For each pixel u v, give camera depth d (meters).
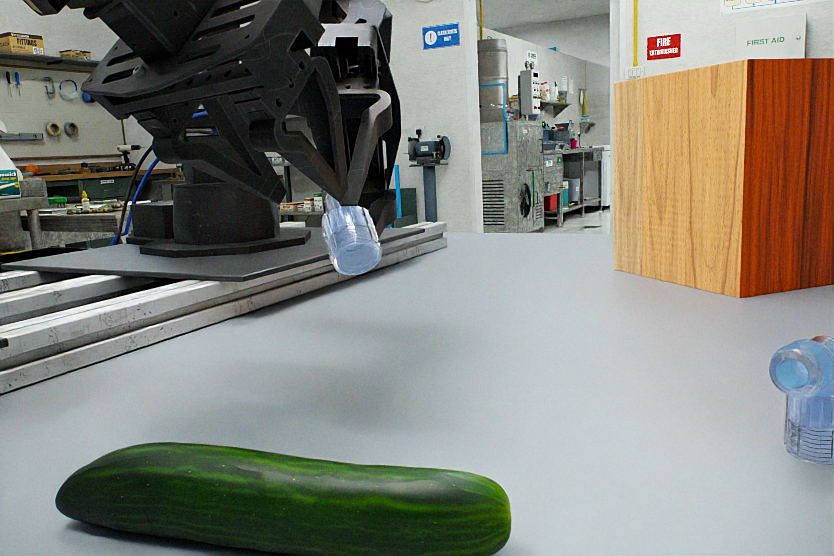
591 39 10.914
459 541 0.245
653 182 0.765
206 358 0.559
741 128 0.642
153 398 0.470
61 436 0.412
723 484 0.314
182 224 0.864
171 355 0.573
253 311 0.723
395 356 0.537
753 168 0.648
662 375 0.462
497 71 6.624
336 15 0.565
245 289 0.712
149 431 0.412
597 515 0.293
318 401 0.447
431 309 0.689
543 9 10.140
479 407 0.422
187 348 0.592
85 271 0.768
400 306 0.710
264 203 0.874
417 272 0.903
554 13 10.497
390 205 0.497
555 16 10.749
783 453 0.341
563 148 8.019
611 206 4.862
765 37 3.988
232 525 0.268
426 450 0.366
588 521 0.289
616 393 0.434
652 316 0.617
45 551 0.288
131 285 0.756
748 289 0.668
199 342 0.610
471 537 0.245
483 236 1.232
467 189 5.210
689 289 0.717
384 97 0.434
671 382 0.448
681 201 0.727
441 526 0.245
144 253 0.861
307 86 0.350
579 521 0.289
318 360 0.537
